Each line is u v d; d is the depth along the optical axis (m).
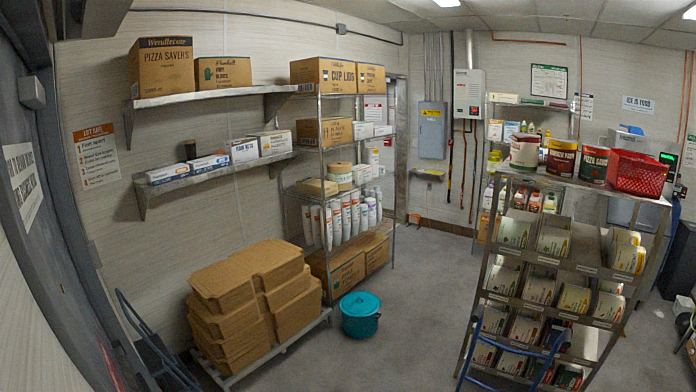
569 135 2.763
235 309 1.703
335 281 2.521
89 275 0.813
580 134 2.702
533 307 1.364
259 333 1.822
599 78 2.360
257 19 1.913
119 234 1.435
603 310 1.097
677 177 1.957
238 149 1.706
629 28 1.636
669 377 1.213
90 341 0.495
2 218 0.108
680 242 1.890
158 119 1.534
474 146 3.589
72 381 0.128
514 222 1.380
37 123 0.584
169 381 1.442
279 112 2.303
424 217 4.339
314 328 2.429
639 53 1.949
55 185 0.676
